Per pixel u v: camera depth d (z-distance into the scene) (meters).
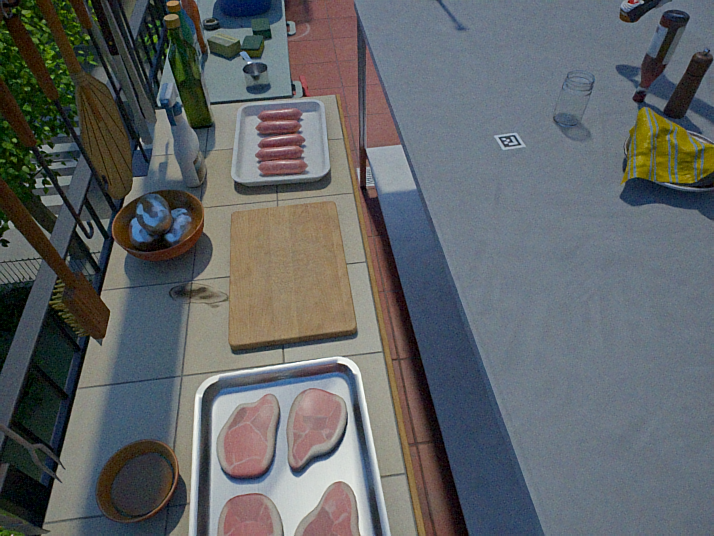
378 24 1.754
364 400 0.833
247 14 1.923
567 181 1.205
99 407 0.866
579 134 1.324
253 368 0.909
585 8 1.805
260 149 1.273
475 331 0.938
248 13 1.920
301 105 1.419
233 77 1.640
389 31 1.719
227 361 0.919
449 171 1.237
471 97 1.447
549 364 0.891
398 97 1.454
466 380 1.622
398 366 1.914
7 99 0.636
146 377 0.901
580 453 0.790
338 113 1.428
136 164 1.153
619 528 0.721
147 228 1.013
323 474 0.785
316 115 1.415
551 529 0.722
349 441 0.818
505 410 0.838
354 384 0.861
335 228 1.105
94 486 0.782
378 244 2.321
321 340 0.944
